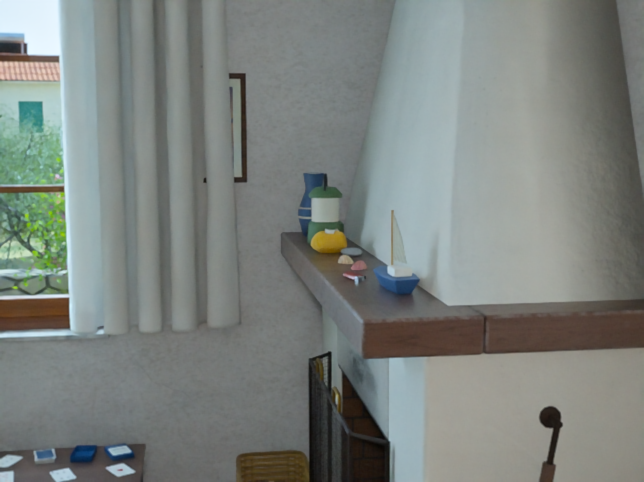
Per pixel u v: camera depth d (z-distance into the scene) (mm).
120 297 2792
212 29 2731
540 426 1716
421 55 2168
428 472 1695
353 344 1672
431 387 1673
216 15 2729
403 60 2349
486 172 1796
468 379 1682
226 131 2813
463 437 1696
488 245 1761
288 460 3021
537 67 1865
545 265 1767
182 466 3041
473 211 1773
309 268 2262
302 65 2929
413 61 2240
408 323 1598
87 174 2755
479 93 1833
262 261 2992
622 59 1897
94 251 2872
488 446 1705
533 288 1746
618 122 1862
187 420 3023
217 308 2878
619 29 1913
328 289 1959
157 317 2818
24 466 2749
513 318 1627
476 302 1720
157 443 3018
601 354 1716
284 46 2913
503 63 1856
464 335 1617
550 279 1758
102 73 2692
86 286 2791
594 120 1855
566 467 1735
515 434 1711
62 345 2929
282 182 2968
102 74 2693
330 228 2582
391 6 2948
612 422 1738
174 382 3000
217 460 3057
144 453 2866
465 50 1850
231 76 2884
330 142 2975
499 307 1690
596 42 1898
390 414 1962
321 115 2959
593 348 1659
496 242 1765
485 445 1704
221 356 3013
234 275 2906
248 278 2992
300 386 3067
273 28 2900
